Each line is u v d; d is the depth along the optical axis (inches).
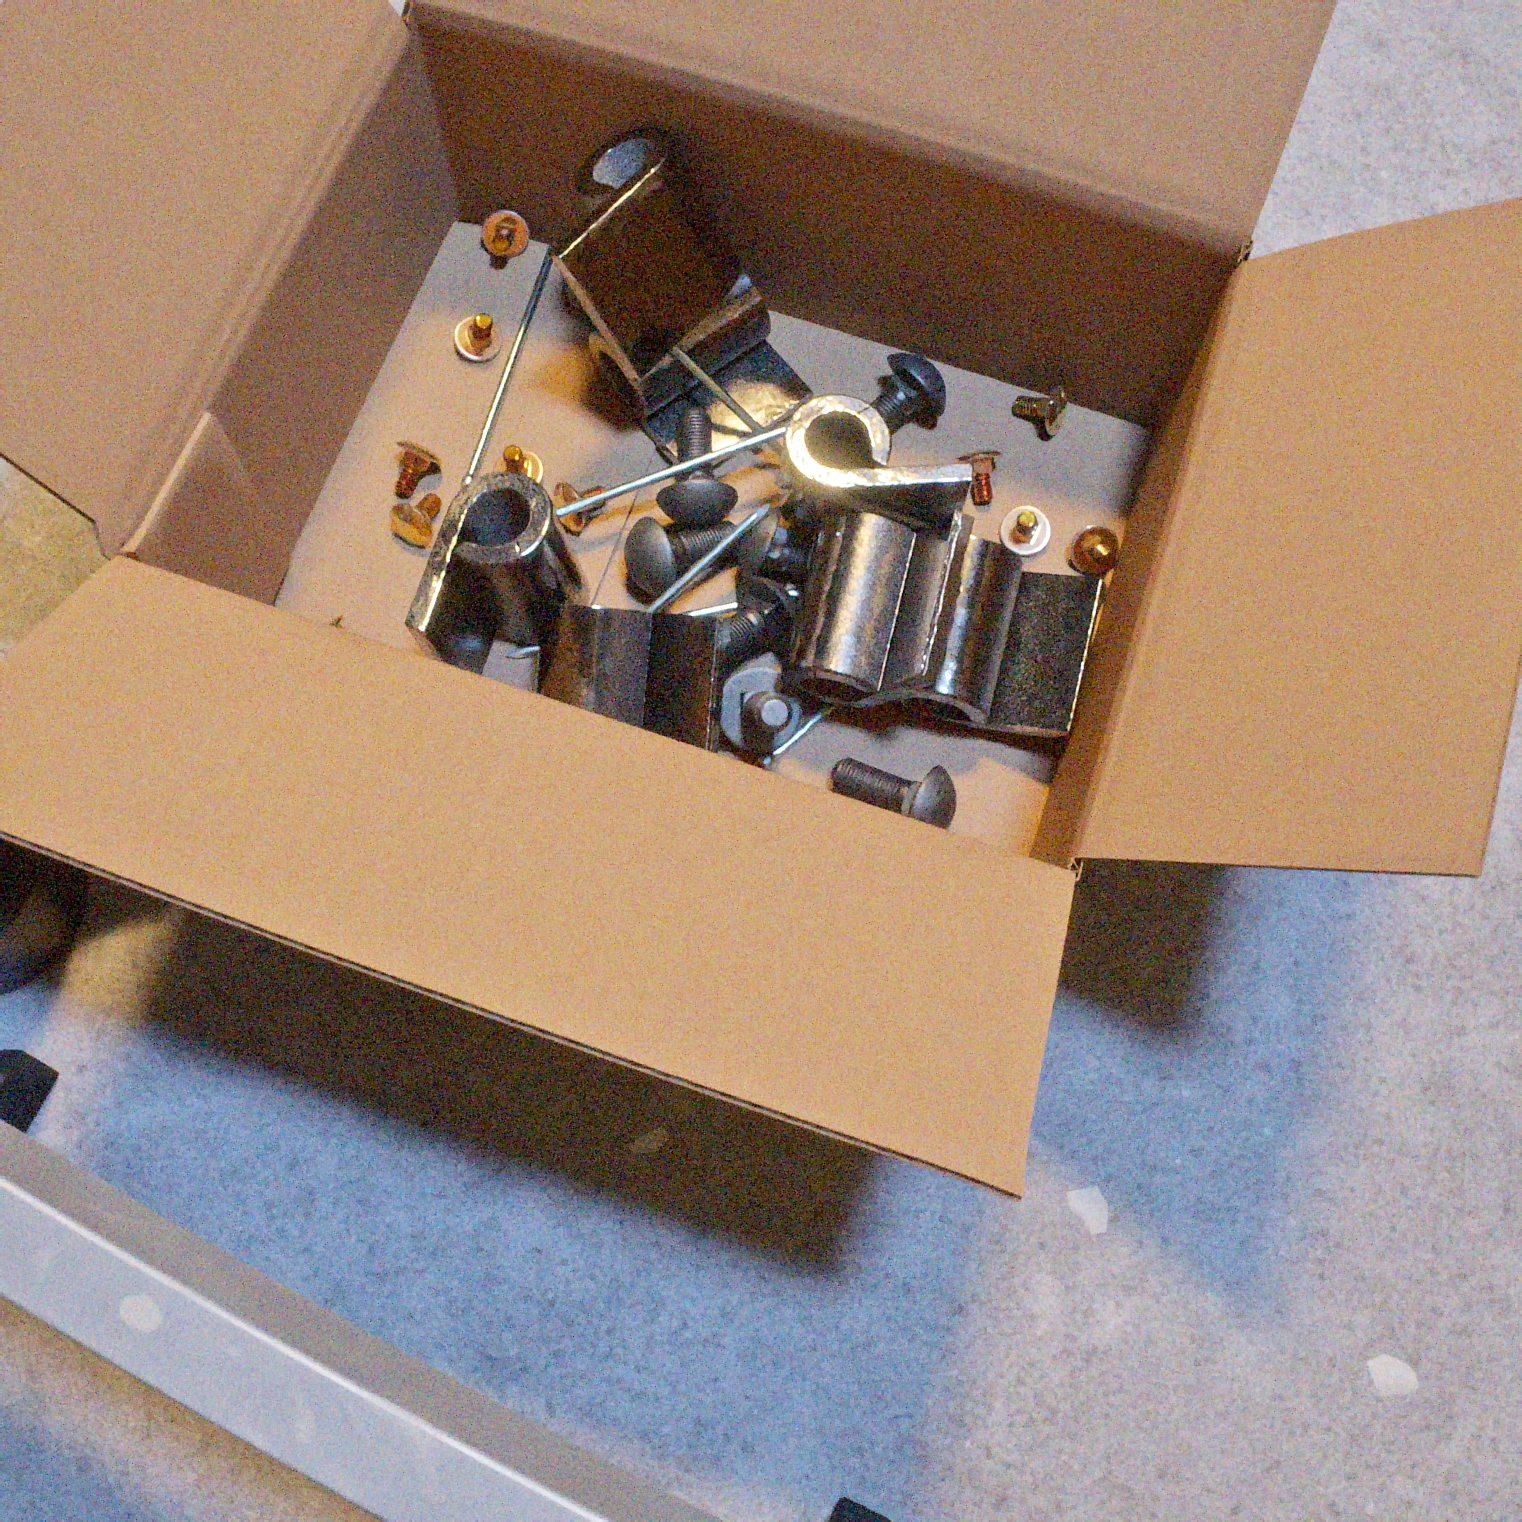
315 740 18.19
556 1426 22.03
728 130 23.36
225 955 23.93
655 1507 14.15
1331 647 18.16
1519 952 24.43
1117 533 26.07
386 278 25.60
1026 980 17.57
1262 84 20.88
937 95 21.91
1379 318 19.81
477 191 26.84
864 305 26.35
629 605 25.65
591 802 18.32
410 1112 23.31
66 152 18.82
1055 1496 21.90
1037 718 24.07
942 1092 16.19
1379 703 17.41
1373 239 20.40
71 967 23.80
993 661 23.97
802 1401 22.23
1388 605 17.88
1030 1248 22.94
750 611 24.48
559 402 26.54
